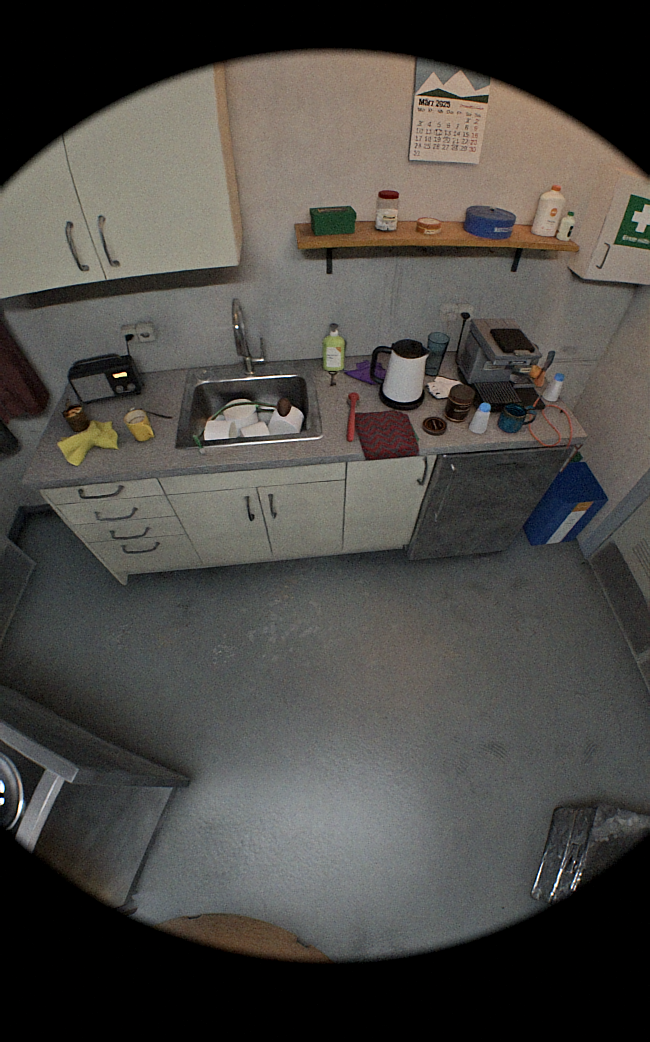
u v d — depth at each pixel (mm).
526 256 1454
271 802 1491
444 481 1580
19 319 1410
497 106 1026
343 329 1649
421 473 1587
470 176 1214
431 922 1219
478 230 1224
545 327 1724
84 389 1494
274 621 1951
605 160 1144
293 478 1524
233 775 1549
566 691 1733
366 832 1427
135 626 1928
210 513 1644
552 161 1169
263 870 1343
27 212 897
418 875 1330
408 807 1479
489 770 1552
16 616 1939
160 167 887
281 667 1819
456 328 1696
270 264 1403
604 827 1126
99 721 1656
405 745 1621
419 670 1809
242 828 1432
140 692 1740
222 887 1300
